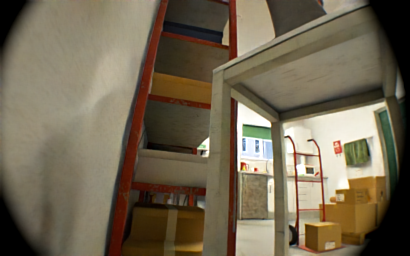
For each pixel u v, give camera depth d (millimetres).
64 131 248
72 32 225
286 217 565
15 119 149
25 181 170
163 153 730
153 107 838
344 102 526
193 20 1201
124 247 600
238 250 1474
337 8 2056
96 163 403
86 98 307
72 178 289
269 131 4705
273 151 652
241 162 3901
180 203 3647
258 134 4603
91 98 329
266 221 3167
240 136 4416
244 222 2978
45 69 185
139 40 667
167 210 773
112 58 408
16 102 148
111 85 434
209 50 965
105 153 463
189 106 793
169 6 1109
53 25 182
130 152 648
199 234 777
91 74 312
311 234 1496
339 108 534
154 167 709
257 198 3382
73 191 296
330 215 1817
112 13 352
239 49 3034
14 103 145
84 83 291
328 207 1868
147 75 762
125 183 611
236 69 432
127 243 637
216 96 453
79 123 294
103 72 368
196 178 734
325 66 413
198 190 685
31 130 176
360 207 1554
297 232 1625
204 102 854
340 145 3613
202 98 859
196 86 873
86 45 273
